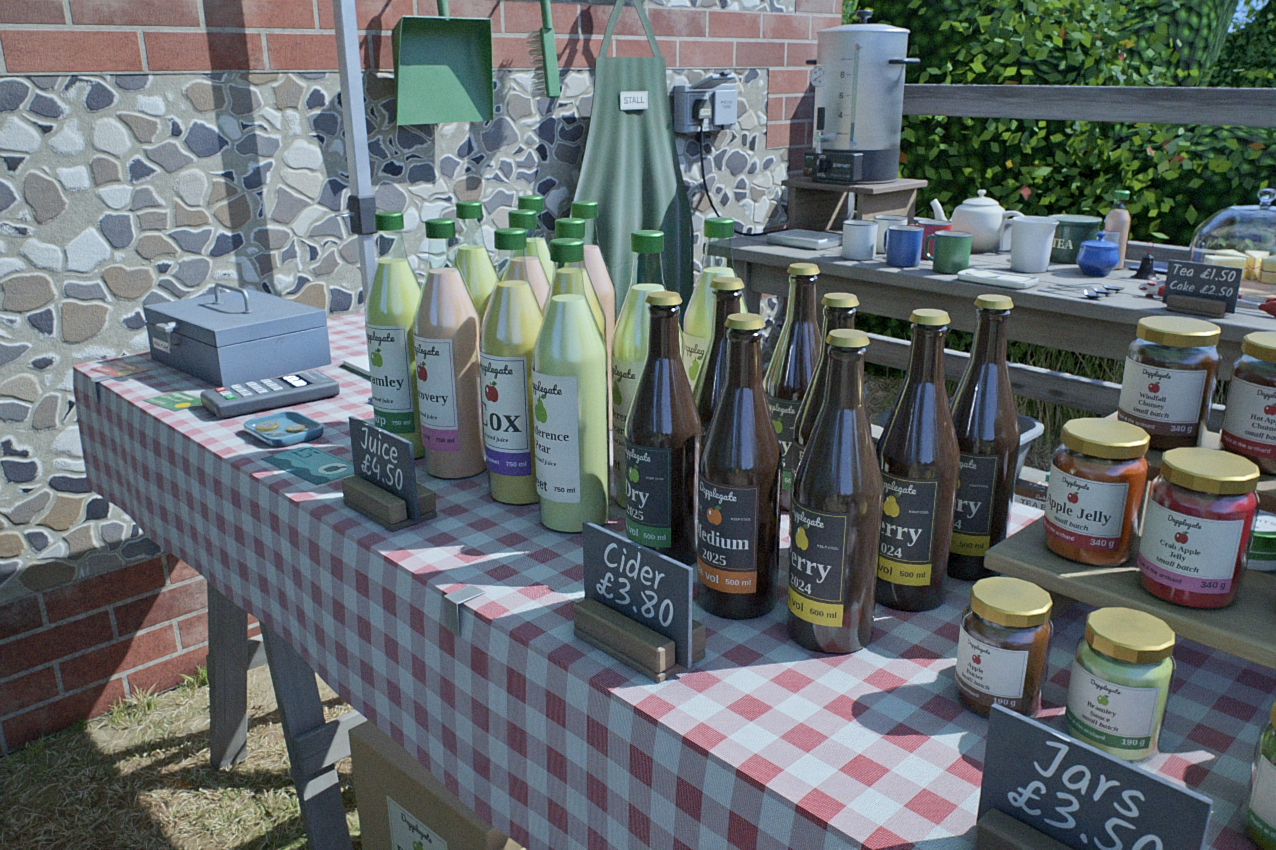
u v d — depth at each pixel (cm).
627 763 77.1
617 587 82.3
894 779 67.4
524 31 233.8
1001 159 345.3
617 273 259.1
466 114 221.0
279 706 155.9
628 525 95.7
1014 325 222.7
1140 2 370.0
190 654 212.7
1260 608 75.2
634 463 92.6
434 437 115.2
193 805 176.8
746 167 297.7
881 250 257.1
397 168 219.9
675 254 273.0
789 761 69.2
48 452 184.6
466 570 95.9
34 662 191.3
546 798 86.6
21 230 173.4
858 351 75.6
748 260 264.8
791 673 79.3
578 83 248.3
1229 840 61.8
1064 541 82.1
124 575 199.3
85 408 161.8
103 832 172.5
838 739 71.4
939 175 365.9
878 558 81.5
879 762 69.0
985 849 59.3
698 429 92.5
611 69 244.5
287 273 208.3
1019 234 230.9
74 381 163.6
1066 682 77.8
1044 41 362.0
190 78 186.5
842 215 297.3
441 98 216.4
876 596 89.2
